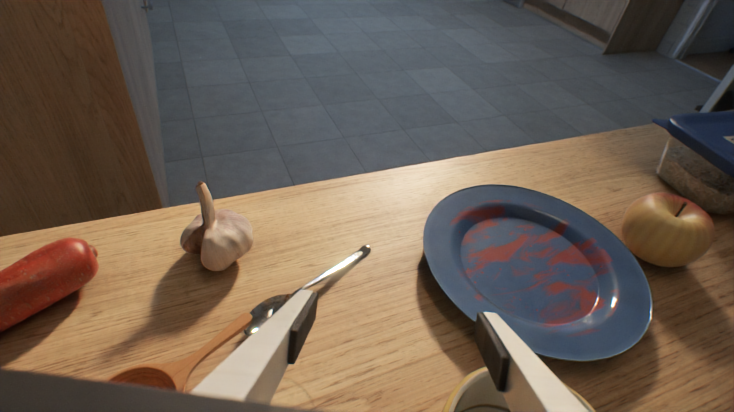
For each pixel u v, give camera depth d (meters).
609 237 0.404
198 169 1.587
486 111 2.193
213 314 0.317
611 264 0.380
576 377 0.311
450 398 0.176
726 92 2.249
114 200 0.951
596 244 0.398
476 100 2.277
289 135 1.826
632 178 0.521
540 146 0.554
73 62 0.743
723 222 0.473
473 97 2.300
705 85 2.815
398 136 1.916
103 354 0.286
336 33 2.799
